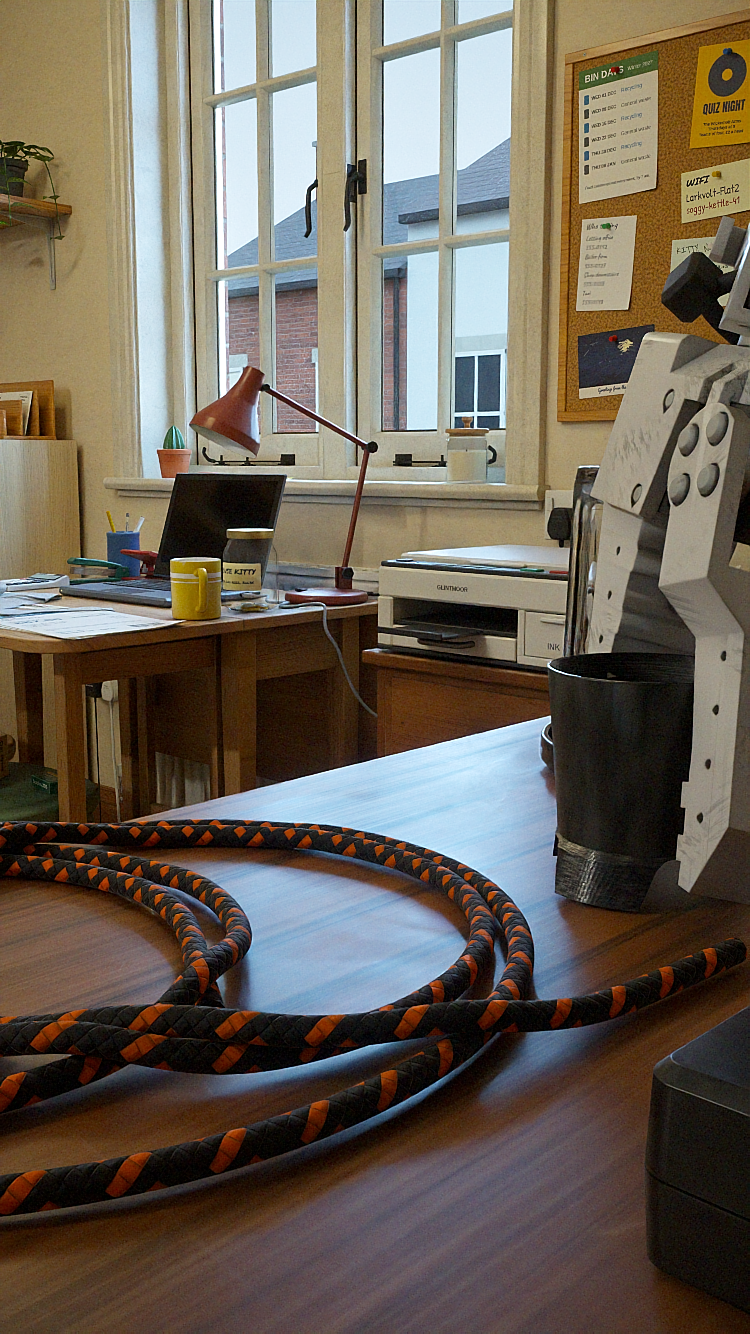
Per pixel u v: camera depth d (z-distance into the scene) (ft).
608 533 0.977
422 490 8.007
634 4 6.818
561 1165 0.541
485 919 0.779
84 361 10.429
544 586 5.890
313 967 0.751
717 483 0.778
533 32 7.187
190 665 7.195
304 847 0.964
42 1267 0.473
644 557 0.930
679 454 0.830
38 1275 0.468
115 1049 0.593
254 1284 0.463
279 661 7.441
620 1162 0.543
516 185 7.406
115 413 10.130
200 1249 0.483
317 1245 0.486
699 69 6.571
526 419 7.510
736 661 0.775
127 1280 0.465
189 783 9.597
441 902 0.860
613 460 0.947
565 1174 0.534
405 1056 0.639
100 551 10.576
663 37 6.674
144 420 10.053
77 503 10.558
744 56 6.405
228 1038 0.604
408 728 6.622
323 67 8.776
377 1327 0.440
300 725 8.469
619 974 0.741
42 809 6.741
